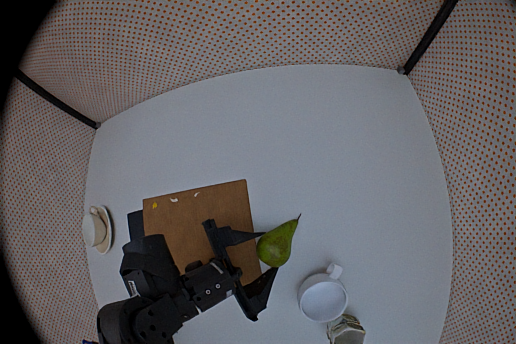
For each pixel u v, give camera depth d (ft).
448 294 0.863
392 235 1.001
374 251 0.987
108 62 0.668
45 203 0.512
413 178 1.071
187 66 1.089
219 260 0.707
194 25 0.743
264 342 0.874
